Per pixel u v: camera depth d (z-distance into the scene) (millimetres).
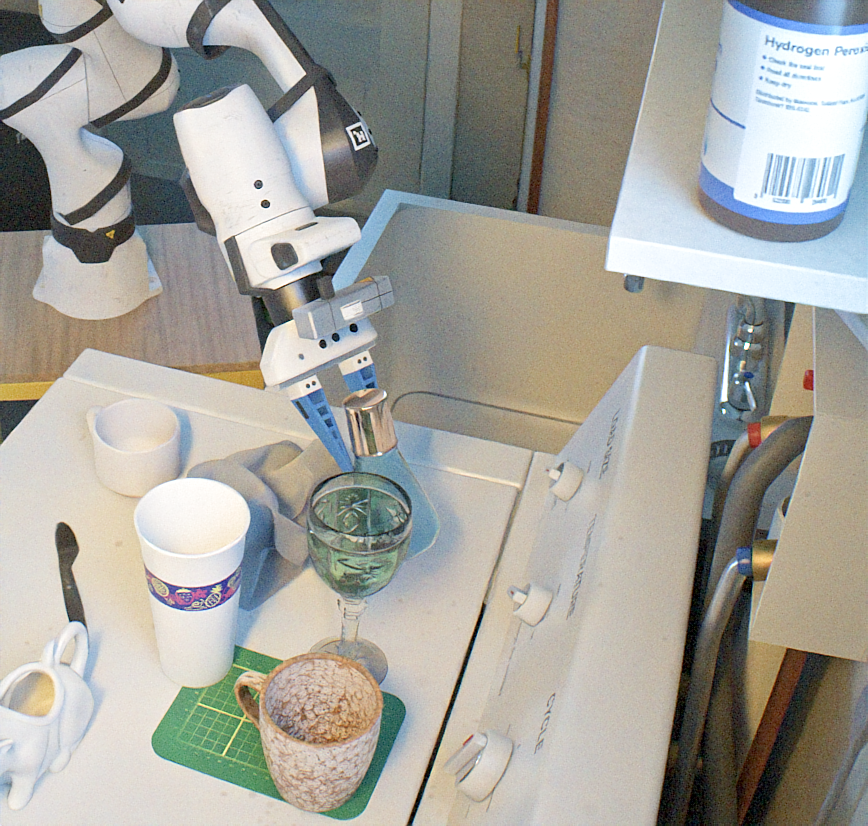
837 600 773
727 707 894
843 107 510
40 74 1668
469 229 1859
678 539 943
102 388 1392
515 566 1130
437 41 2882
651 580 905
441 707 983
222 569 946
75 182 1730
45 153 1724
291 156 1187
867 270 517
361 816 889
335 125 1189
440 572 1125
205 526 1021
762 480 848
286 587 1115
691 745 890
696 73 713
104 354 1453
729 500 866
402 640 1052
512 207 2856
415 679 1011
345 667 913
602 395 1861
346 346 1105
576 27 2213
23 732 890
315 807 883
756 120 524
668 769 972
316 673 924
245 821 888
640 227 558
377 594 1103
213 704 991
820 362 780
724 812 882
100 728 972
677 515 967
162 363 1704
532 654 944
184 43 1311
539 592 985
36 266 1932
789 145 519
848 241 540
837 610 776
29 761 887
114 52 1636
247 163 1104
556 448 1841
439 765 932
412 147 3029
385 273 1849
